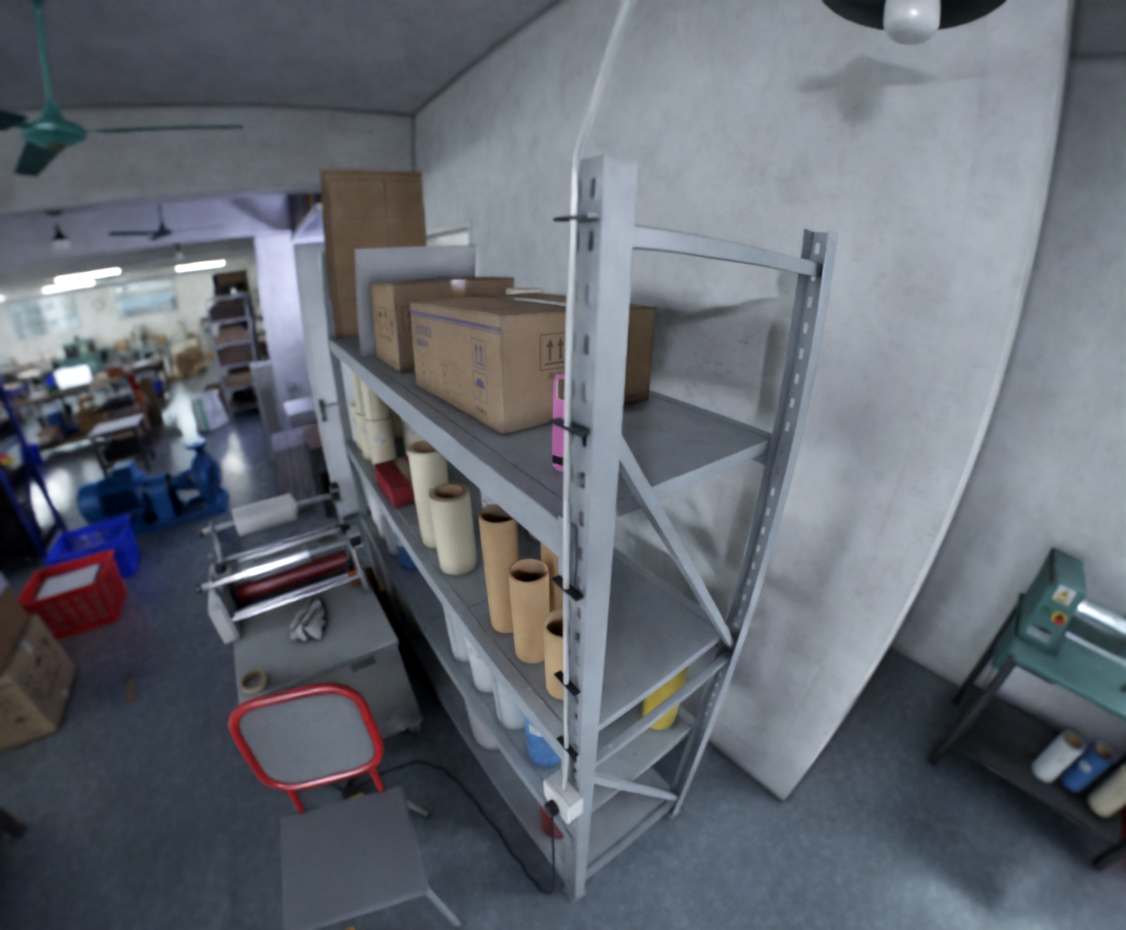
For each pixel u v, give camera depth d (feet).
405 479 5.263
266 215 14.986
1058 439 4.860
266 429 13.633
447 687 6.386
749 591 3.407
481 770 5.593
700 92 3.625
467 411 2.964
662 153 4.218
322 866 3.087
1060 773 4.341
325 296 5.863
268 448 14.106
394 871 3.190
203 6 3.342
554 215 5.876
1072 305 4.297
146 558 8.718
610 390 1.497
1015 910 3.299
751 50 3.086
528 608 2.988
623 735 2.934
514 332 2.447
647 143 4.317
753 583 3.357
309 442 10.693
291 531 10.517
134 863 3.338
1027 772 4.487
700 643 3.496
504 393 2.555
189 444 10.306
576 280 1.373
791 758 4.935
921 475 3.167
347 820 3.551
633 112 4.308
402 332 3.923
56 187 4.844
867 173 2.809
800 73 2.870
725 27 3.160
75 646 5.947
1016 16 1.635
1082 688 3.672
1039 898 3.334
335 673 4.707
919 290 2.812
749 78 3.212
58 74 3.555
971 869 3.886
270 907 3.433
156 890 3.176
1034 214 2.035
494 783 5.138
